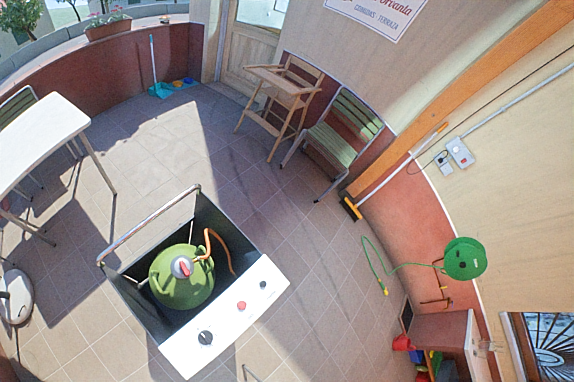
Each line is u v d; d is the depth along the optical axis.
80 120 0.790
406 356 0.962
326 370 1.074
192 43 1.526
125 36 1.120
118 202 1.477
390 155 0.768
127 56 1.378
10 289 1.171
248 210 1.453
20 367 1.075
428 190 0.591
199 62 1.749
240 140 1.681
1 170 0.723
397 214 1.032
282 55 0.997
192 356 0.476
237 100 1.912
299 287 1.276
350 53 0.505
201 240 0.986
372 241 1.381
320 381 1.051
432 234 0.680
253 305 0.513
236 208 1.457
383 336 1.096
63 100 0.881
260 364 1.128
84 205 1.476
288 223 1.423
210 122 1.757
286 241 1.379
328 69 0.784
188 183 1.522
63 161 1.635
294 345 1.155
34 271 1.315
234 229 0.614
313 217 1.442
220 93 1.953
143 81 1.813
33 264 1.332
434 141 0.364
